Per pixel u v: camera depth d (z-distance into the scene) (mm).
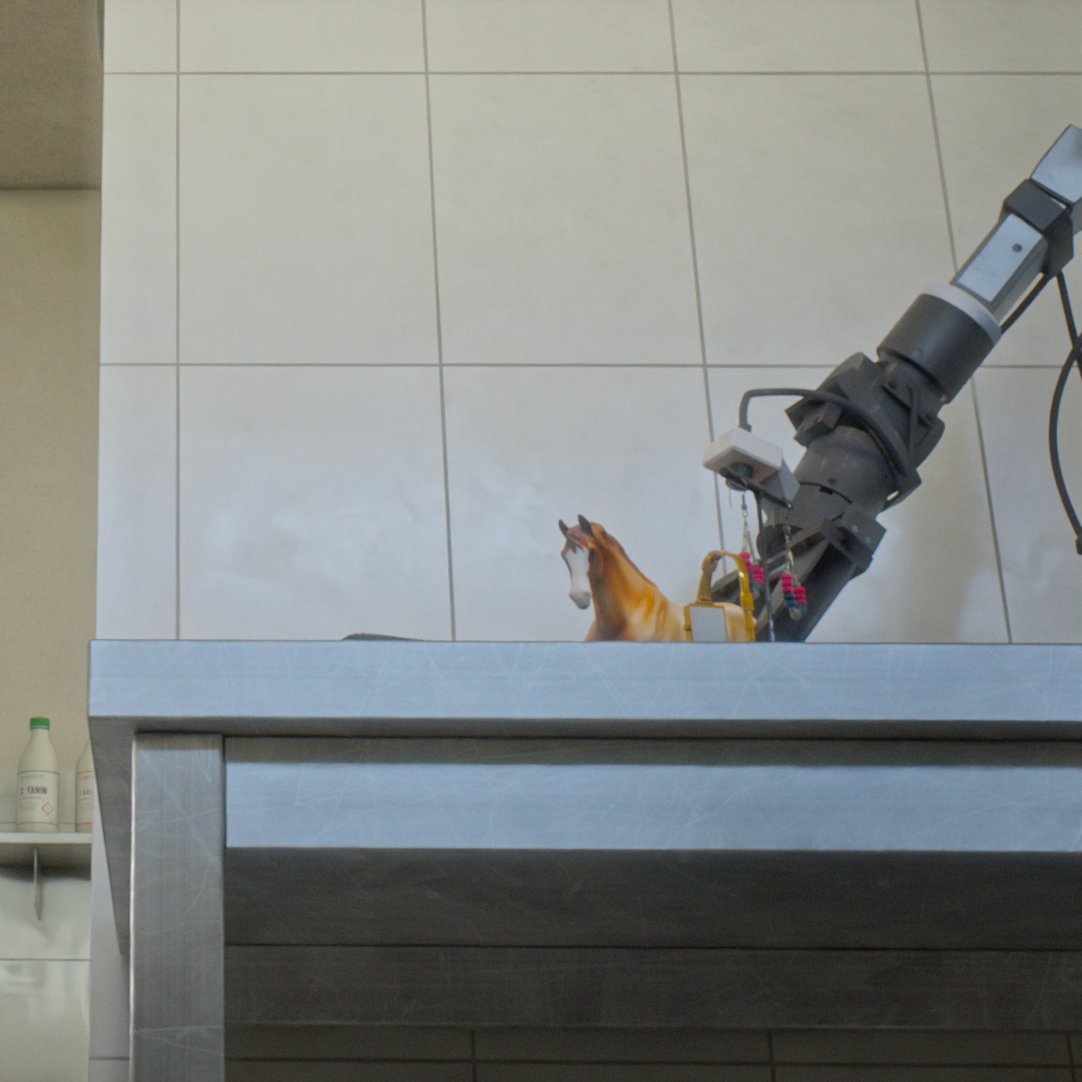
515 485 1815
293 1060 1647
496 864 1352
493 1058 1645
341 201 1916
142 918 1044
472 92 1954
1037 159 1919
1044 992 1587
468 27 1979
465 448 1828
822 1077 1636
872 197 1908
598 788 1072
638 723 1058
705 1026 1583
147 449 1832
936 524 1796
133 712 1062
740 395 1841
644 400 1841
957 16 1974
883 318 1865
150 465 1827
